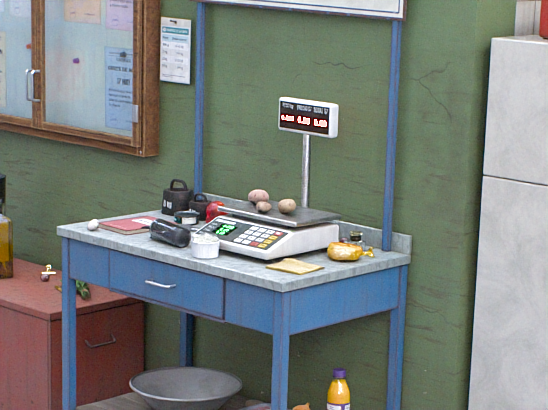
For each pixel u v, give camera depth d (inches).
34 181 241.76
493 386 188.98
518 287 184.08
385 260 189.05
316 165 201.18
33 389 220.23
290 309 178.76
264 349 213.19
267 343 212.60
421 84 187.49
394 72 188.04
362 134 195.06
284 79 202.54
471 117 183.57
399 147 191.37
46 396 218.42
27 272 237.39
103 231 200.01
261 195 194.94
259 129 207.06
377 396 200.49
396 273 192.01
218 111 211.76
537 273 181.92
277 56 202.72
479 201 188.04
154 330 228.16
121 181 227.77
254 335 214.07
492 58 181.31
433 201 189.14
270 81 204.29
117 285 196.49
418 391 195.66
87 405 210.87
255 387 215.61
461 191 186.01
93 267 199.53
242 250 186.23
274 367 179.86
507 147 181.91
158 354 228.43
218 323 218.60
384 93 191.59
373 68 192.13
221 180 213.54
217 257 187.49
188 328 221.34
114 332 224.22
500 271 185.49
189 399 200.97
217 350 219.64
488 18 182.26
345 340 202.70
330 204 200.62
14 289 226.93
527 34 188.65
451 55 183.77
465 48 182.24
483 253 186.76
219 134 212.35
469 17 181.14
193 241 186.58
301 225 186.70
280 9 198.66
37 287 228.51
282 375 179.72
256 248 184.90
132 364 228.06
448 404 192.70
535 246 181.49
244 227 190.18
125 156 226.27
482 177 187.54
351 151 196.75
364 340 200.44
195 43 212.65
